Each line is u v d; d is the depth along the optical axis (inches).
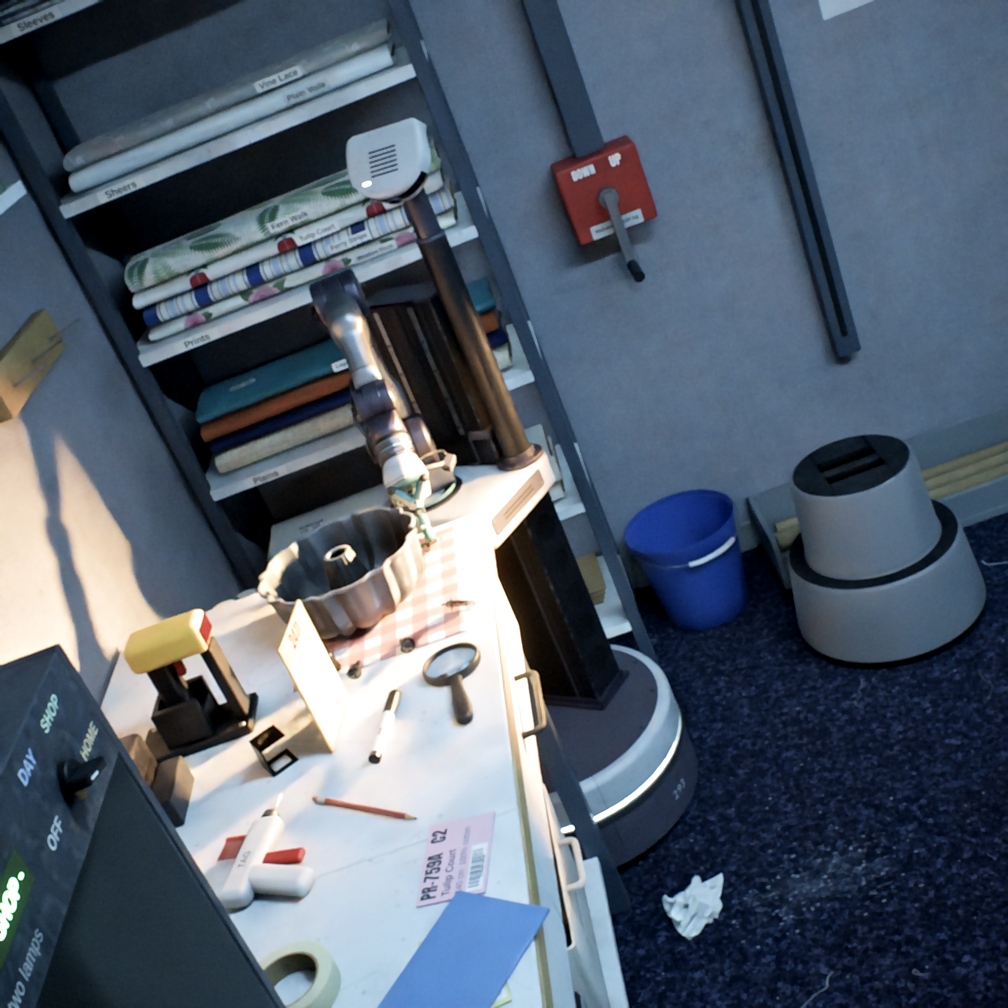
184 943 47.73
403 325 93.86
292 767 67.98
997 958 83.75
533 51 114.32
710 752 111.04
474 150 117.64
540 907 52.26
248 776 68.76
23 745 38.17
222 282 109.05
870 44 115.70
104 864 45.99
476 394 95.01
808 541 113.45
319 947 53.91
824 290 122.98
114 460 100.48
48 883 36.81
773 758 107.54
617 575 120.29
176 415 119.04
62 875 37.69
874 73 116.78
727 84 116.46
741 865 98.66
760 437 131.30
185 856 46.16
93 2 97.11
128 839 45.59
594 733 103.29
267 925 57.86
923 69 116.88
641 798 100.24
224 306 109.47
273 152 116.70
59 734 40.49
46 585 81.93
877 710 107.94
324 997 51.84
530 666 107.88
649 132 117.85
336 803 63.35
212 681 79.24
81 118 114.53
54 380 94.75
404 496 83.74
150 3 110.88
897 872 92.67
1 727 38.91
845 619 111.59
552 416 113.22
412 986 51.10
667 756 102.19
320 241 108.32
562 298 123.97
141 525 101.08
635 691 106.07
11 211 98.32
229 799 67.55
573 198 115.57
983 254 124.51
